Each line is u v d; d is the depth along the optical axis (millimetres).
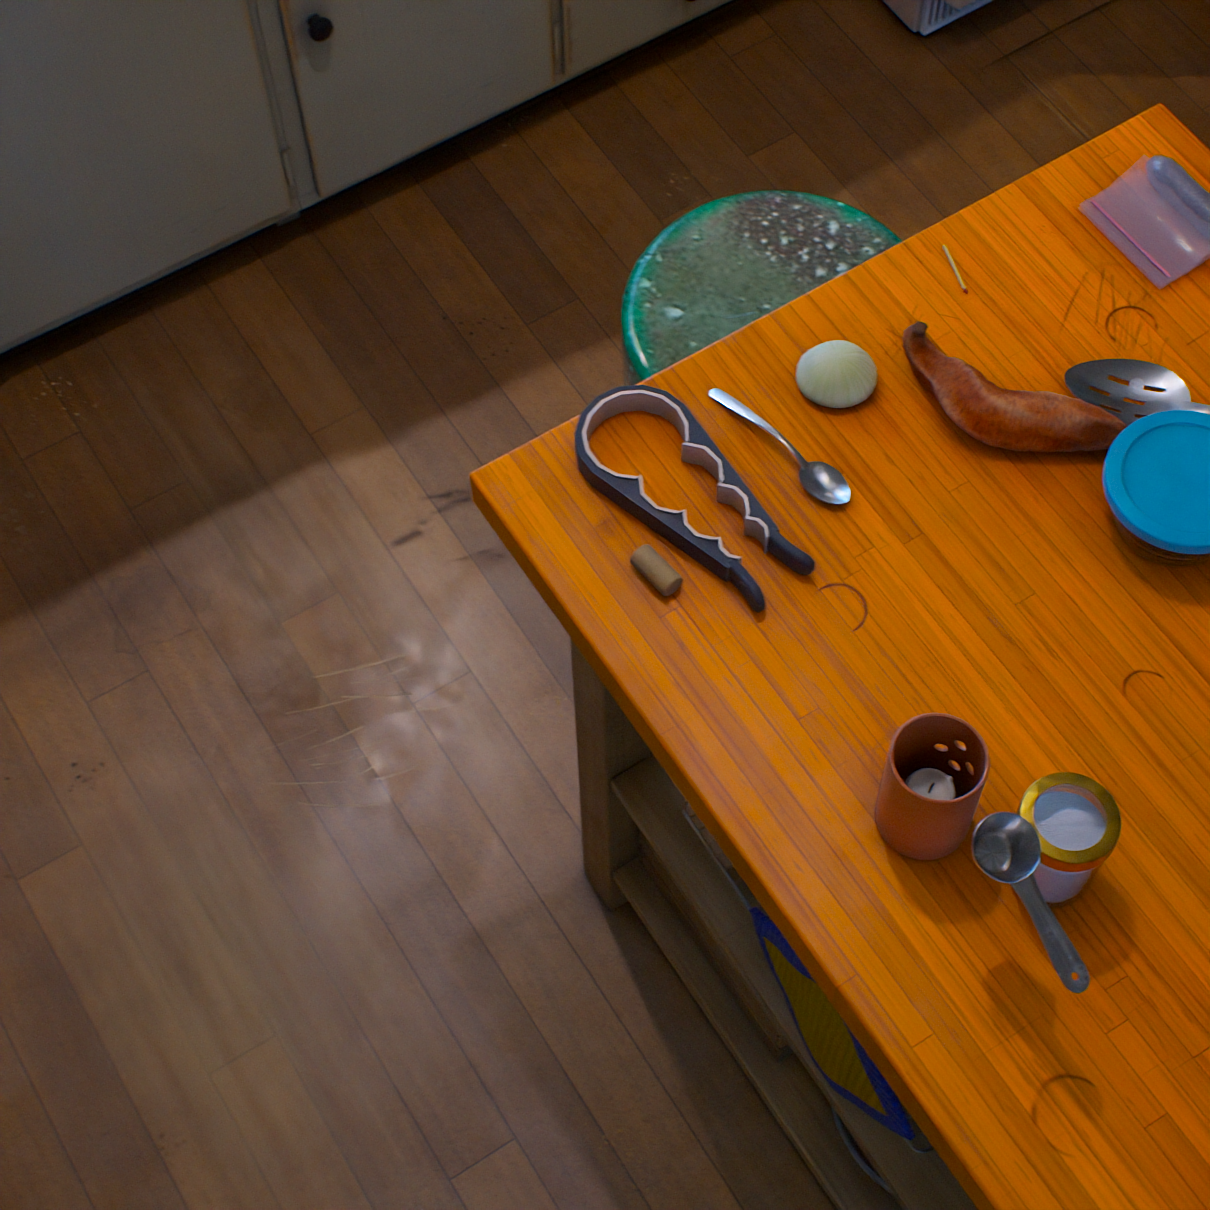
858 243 2330
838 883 1613
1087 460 1800
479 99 2850
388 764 2521
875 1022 1559
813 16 3109
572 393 2784
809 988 1756
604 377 2796
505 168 2976
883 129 3000
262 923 2424
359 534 2681
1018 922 1596
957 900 1605
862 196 2941
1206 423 1738
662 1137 2296
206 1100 2324
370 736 2539
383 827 2480
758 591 1712
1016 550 1757
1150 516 1697
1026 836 1491
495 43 2783
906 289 1893
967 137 2990
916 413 1827
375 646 2600
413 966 2396
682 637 1721
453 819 2484
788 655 1711
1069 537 1763
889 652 1711
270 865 2459
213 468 2733
